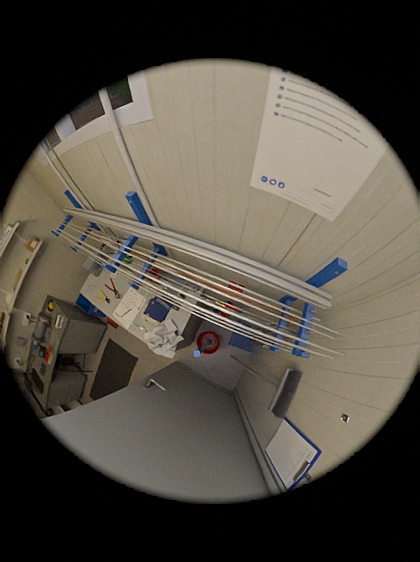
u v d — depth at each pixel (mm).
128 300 1115
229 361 1729
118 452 204
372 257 250
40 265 954
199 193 363
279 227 355
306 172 196
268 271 425
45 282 1069
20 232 597
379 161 90
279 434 424
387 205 135
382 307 289
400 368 139
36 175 446
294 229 336
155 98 133
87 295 1130
